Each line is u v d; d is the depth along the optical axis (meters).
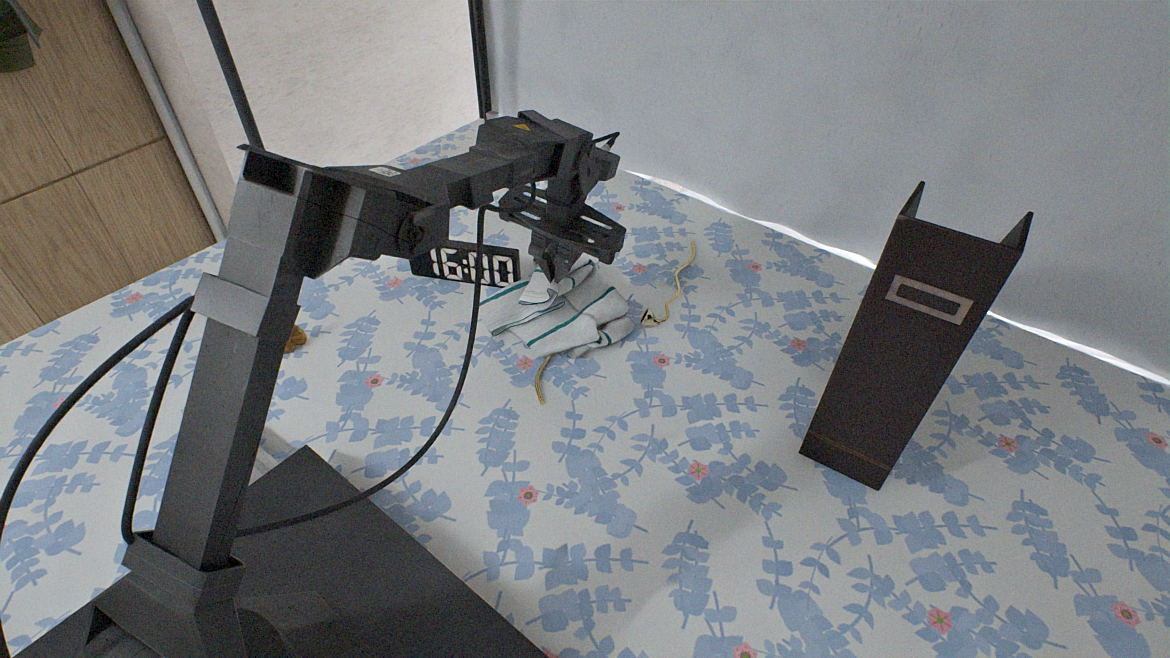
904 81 0.801
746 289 0.914
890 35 0.783
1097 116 0.699
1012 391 0.777
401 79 1.644
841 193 0.931
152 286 0.907
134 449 0.703
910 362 0.561
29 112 1.260
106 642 0.387
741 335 0.845
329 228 0.354
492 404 0.755
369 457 0.698
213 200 1.580
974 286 0.491
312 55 1.431
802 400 0.763
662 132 1.076
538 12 1.101
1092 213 0.745
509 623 0.535
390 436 0.719
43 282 1.395
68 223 1.392
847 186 0.920
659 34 0.975
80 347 0.817
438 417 0.740
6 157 1.256
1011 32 0.705
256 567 0.568
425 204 0.414
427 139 1.801
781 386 0.779
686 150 1.071
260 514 0.606
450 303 0.886
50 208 1.352
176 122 1.435
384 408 0.749
